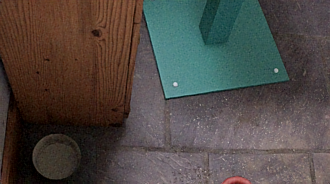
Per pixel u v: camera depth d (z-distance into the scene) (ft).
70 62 4.396
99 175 5.458
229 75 6.276
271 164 5.782
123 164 5.559
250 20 6.771
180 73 6.200
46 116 5.467
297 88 6.361
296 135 6.011
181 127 5.878
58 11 3.691
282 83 6.368
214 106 6.074
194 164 5.661
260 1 7.025
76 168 5.307
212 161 5.709
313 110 6.224
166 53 6.322
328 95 6.374
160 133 5.806
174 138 5.797
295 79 6.428
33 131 5.612
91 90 4.906
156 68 6.239
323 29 6.937
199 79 6.191
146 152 5.665
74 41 4.084
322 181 5.740
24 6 3.610
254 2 6.949
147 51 6.349
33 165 5.172
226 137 5.885
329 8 7.169
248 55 6.469
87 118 5.532
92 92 4.947
